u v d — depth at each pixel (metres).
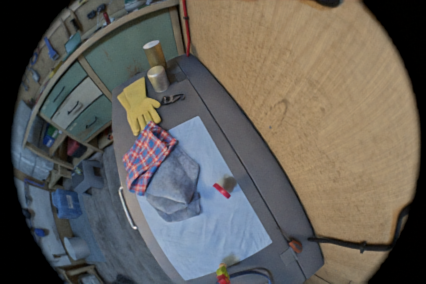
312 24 0.077
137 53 0.496
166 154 0.324
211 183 0.323
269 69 0.207
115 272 0.500
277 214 0.290
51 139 0.427
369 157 0.082
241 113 0.400
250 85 0.293
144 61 0.567
